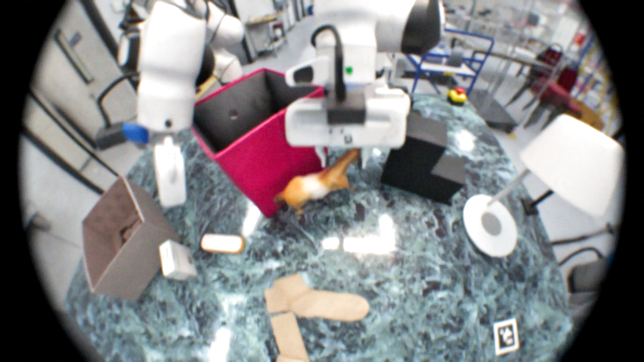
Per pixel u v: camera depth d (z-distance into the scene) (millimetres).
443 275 342
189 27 163
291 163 426
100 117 1805
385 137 263
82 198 796
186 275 356
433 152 343
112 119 1574
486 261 338
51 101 1410
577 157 132
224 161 275
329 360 265
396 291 339
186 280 367
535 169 198
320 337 296
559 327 173
